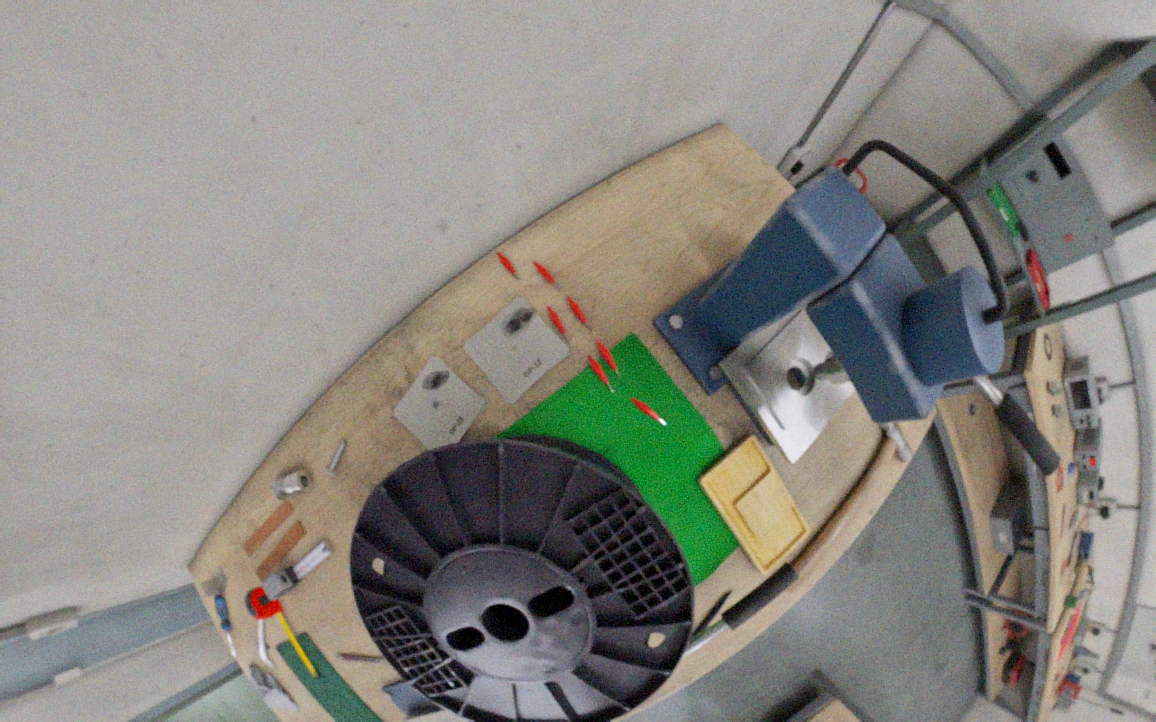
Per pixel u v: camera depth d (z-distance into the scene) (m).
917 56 0.550
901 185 1.111
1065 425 0.405
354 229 0.273
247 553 0.379
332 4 0.087
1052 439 0.404
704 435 0.425
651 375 0.439
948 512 1.152
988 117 0.434
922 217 1.096
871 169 1.229
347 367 0.447
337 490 0.413
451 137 0.264
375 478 0.418
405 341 0.452
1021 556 0.793
